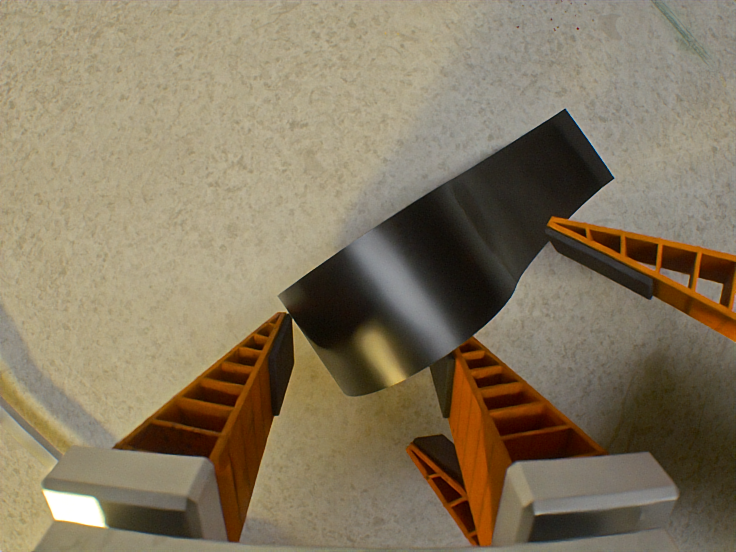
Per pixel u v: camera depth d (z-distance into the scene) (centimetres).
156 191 18.9
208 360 19.2
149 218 18.9
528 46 19.0
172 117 18.8
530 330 19.5
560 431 8.7
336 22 18.8
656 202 19.4
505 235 15.3
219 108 18.8
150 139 18.8
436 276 12.3
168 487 6.4
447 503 11.8
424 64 18.9
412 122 19.0
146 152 18.8
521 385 10.6
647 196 19.3
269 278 19.1
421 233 12.3
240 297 19.1
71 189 18.8
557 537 6.4
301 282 13.0
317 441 19.4
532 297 19.4
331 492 19.6
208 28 18.6
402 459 19.6
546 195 17.8
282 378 13.4
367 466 19.5
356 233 19.1
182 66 18.7
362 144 19.0
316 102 18.9
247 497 9.8
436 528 19.7
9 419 17.6
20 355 19.0
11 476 19.2
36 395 19.1
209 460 7.7
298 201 19.0
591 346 19.6
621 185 19.3
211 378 11.0
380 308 12.3
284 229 19.1
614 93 19.1
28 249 18.8
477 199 15.1
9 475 19.2
